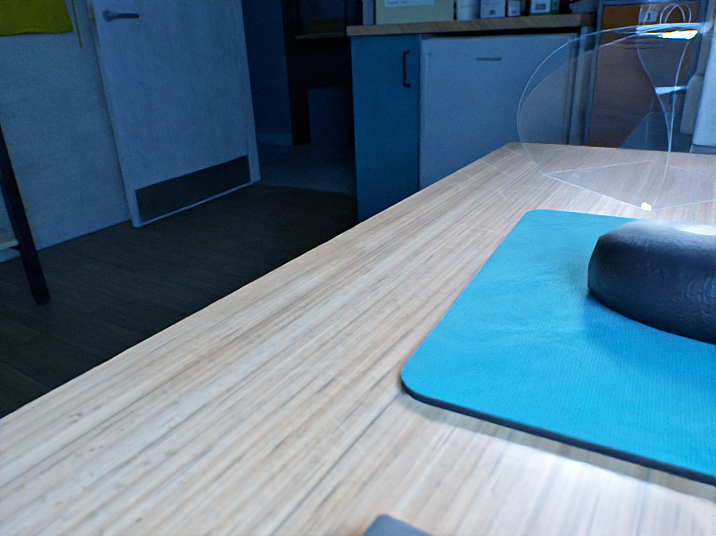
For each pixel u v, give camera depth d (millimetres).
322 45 4780
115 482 157
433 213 383
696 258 205
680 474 149
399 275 286
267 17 4419
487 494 148
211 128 3091
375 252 318
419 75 2038
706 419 166
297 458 163
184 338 233
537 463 157
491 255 296
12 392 1459
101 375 209
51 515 146
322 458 163
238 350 222
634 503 142
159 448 170
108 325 1795
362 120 2223
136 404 191
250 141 3458
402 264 299
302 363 212
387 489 151
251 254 2347
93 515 146
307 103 4749
